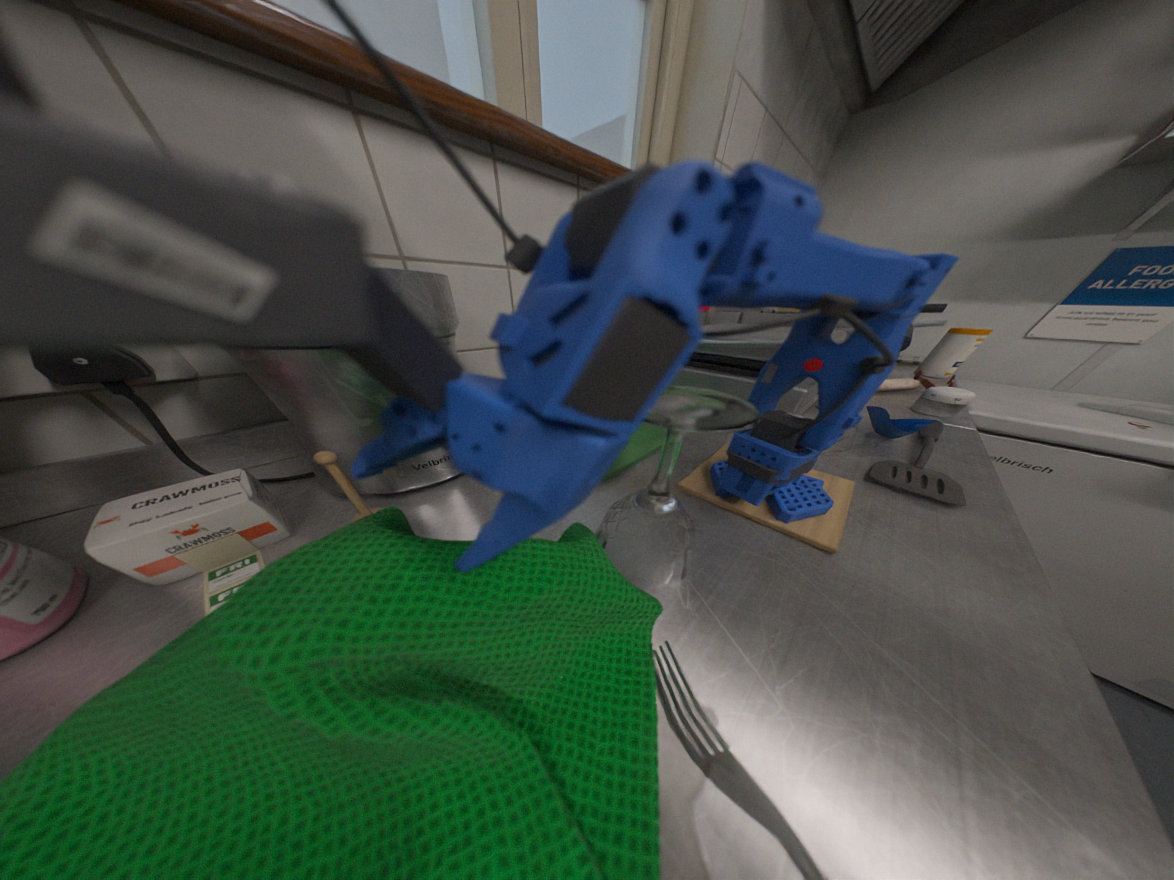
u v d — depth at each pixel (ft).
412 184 1.097
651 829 0.366
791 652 0.563
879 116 3.082
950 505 0.985
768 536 0.839
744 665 0.542
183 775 0.387
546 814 0.355
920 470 1.167
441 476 0.980
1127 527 2.052
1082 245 2.690
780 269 0.268
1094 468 2.029
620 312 0.184
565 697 0.484
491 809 0.363
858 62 2.575
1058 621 0.629
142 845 0.349
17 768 0.393
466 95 1.005
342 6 0.168
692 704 0.445
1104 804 0.398
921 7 2.308
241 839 0.354
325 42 0.773
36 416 0.813
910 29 2.443
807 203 0.240
